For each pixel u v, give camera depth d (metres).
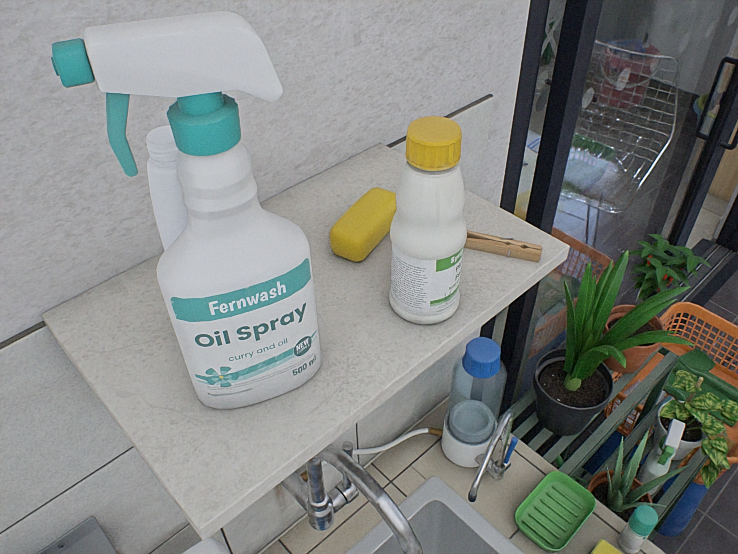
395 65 0.641
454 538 1.051
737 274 2.651
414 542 0.616
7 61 0.392
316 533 0.987
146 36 0.266
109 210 0.498
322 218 0.585
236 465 0.397
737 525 1.841
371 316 0.491
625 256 1.093
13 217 0.446
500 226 0.572
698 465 1.378
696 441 1.365
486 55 0.739
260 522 0.919
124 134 0.293
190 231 0.345
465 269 0.530
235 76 0.292
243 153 0.322
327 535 0.985
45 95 0.419
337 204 0.601
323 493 0.778
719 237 2.771
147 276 0.530
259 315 0.377
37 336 0.500
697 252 2.755
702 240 2.820
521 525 0.987
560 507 1.007
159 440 0.411
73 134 0.446
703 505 1.891
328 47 0.568
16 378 0.506
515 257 0.539
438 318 0.477
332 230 0.528
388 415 1.037
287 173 0.613
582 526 0.986
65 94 0.428
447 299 0.470
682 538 1.818
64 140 0.444
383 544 0.976
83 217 0.485
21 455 0.549
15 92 0.405
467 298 0.504
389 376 0.448
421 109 0.706
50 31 0.401
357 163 0.654
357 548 0.967
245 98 0.534
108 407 0.432
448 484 1.045
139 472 0.673
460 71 0.720
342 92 0.609
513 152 0.909
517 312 1.287
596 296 1.119
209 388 0.410
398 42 0.627
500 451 0.981
